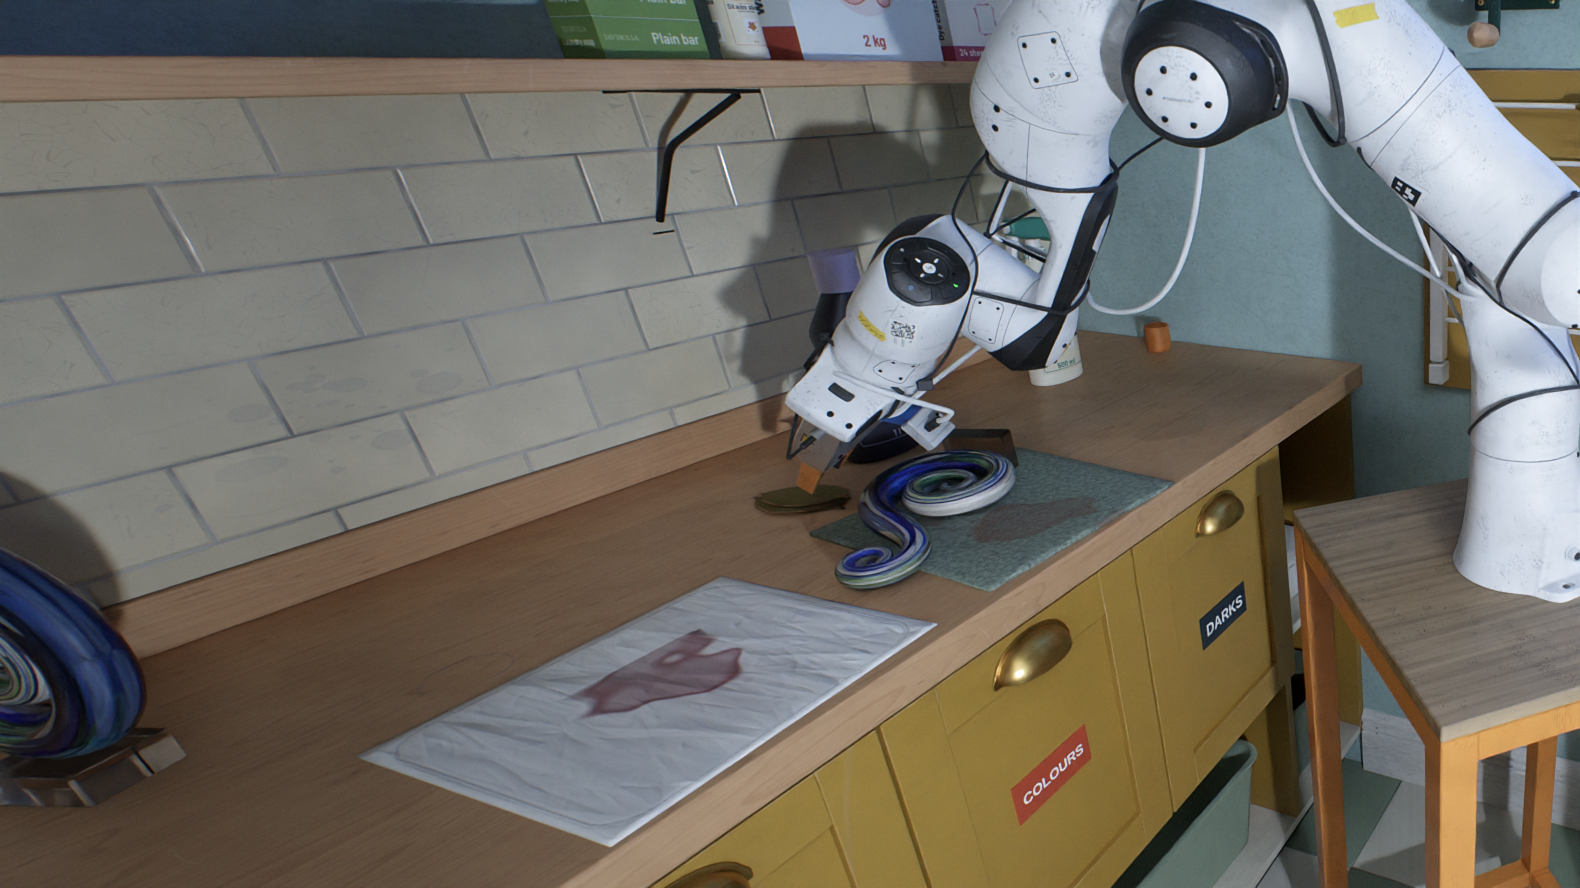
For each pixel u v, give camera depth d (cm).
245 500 81.3
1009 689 90.1
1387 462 160.5
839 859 75.0
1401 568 96.3
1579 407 88.5
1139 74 64.1
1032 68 69.5
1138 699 109.3
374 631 80.8
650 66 82.9
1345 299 150.8
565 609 84.1
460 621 82.2
